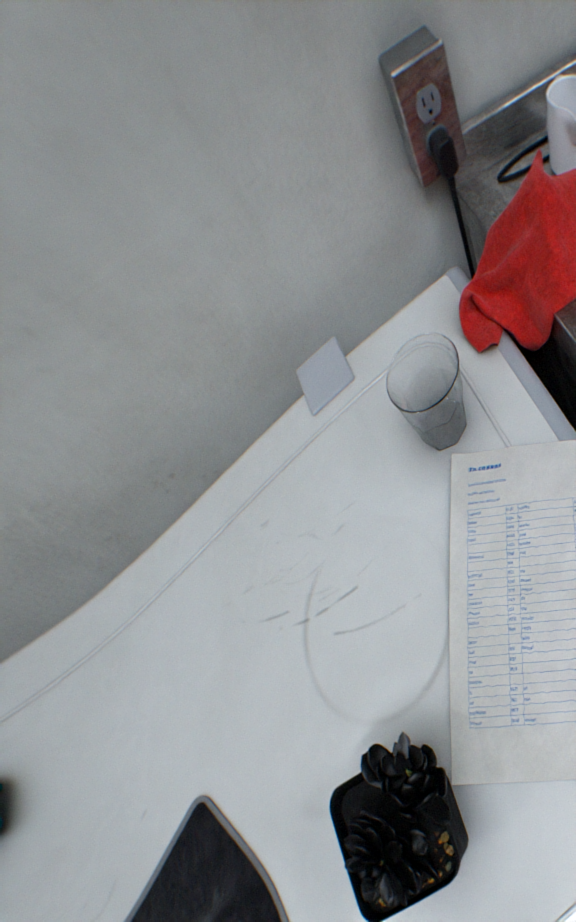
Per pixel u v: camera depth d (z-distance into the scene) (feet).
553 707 1.582
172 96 1.285
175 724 1.659
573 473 1.756
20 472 1.636
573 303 1.783
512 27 1.700
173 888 1.509
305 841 1.532
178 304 1.596
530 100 1.891
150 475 1.933
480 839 1.505
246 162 1.462
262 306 1.818
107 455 1.762
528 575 1.687
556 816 1.507
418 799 1.200
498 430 1.820
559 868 1.470
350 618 1.702
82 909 1.525
